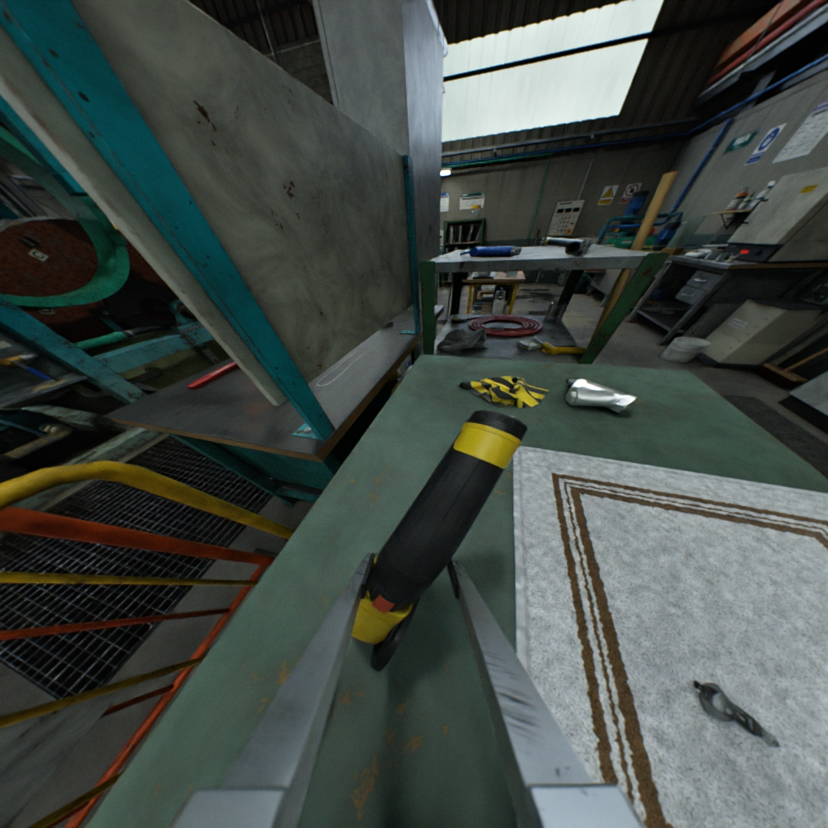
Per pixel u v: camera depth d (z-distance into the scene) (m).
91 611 0.851
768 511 0.296
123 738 0.619
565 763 0.056
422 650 0.214
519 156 4.224
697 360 2.139
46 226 1.301
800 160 2.080
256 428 0.487
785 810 0.147
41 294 1.328
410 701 0.191
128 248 1.601
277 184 0.269
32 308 1.241
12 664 0.744
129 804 0.161
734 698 0.182
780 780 0.155
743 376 1.887
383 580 0.135
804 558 0.254
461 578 0.128
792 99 2.248
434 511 0.131
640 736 0.171
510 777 0.060
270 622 0.235
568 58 3.448
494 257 0.637
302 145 0.289
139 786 0.166
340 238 0.389
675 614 0.223
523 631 0.218
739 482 0.331
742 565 0.252
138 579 0.375
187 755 0.175
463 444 0.147
